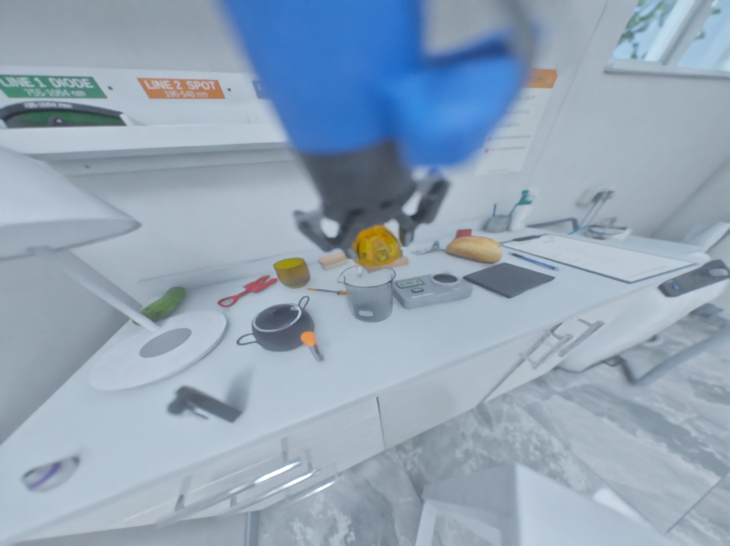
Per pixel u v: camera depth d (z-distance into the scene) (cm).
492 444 76.4
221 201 45.8
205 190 43.6
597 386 91.9
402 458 75.0
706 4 67.9
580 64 53.9
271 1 5.2
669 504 60.0
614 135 74.6
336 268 58.5
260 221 51.3
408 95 6.6
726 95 81.9
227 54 33.4
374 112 7.7
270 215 51.3
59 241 24.6
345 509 64.8
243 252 54.8
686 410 80.7
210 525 48.9
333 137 8.4
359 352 30.1
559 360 80.4
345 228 19.5
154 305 41.0
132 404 25.8
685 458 68.4
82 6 26.9
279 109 8.1
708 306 65.1
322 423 30.9
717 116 88.5
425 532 52.4
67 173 35.0
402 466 73.0
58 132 27.5
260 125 34.0
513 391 93.2
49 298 35.9
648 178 100.9
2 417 26.5
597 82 59.0
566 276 43.9
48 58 28.3
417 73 7.2
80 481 19.1
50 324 34.7
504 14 5.6
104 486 18.6
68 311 37.9
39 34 27.1
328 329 35.3
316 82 6.7
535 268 48.3
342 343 32.0
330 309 40.6
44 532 22.1
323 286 49.5
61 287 38.2
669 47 74.8
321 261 55.6
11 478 19.8
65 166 34.4
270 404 24.2
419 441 79.2
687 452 69.7
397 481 69.5
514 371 60.6
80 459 20.8
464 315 35.4
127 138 30.0
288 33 5.7
